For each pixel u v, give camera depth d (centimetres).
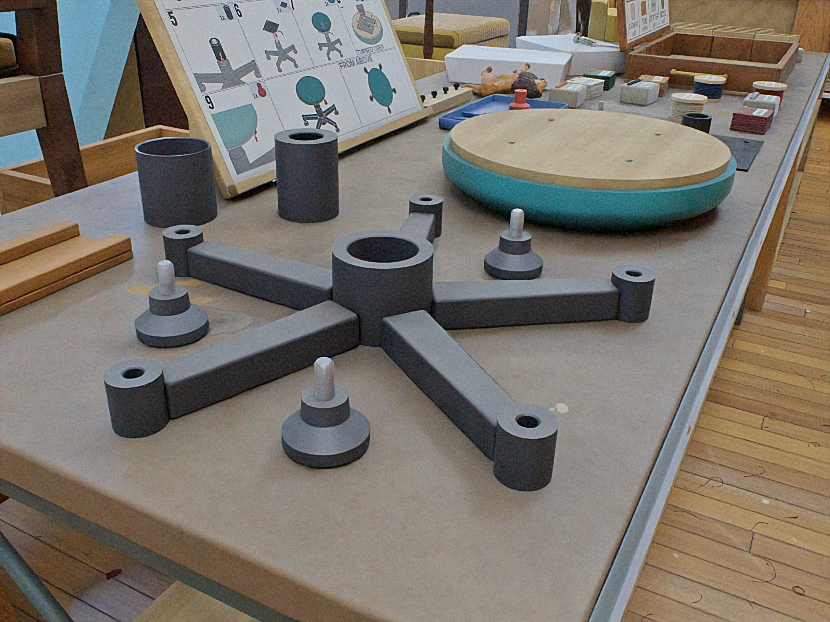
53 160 116.0
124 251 66.8
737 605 127.8
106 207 79.3
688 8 205.1
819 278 247.6
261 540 37.8
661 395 50.3
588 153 79.5
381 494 41.0
